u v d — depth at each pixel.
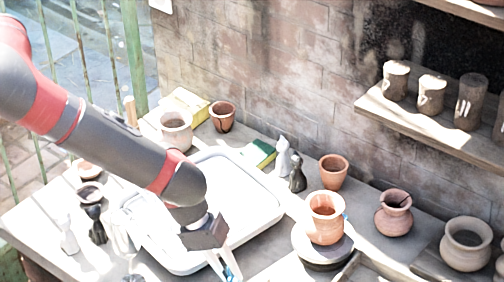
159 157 1.474
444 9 1.477
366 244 1.977
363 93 2.010
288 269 1.922
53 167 3.501
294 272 1.914
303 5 1.984
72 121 1.376
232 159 2.133
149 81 3.963
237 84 2.303
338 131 2.141
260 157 2.181
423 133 1.666
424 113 1.707
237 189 2.076
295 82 2.149
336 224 1.858
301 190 2.116
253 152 2.195
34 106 1.340
